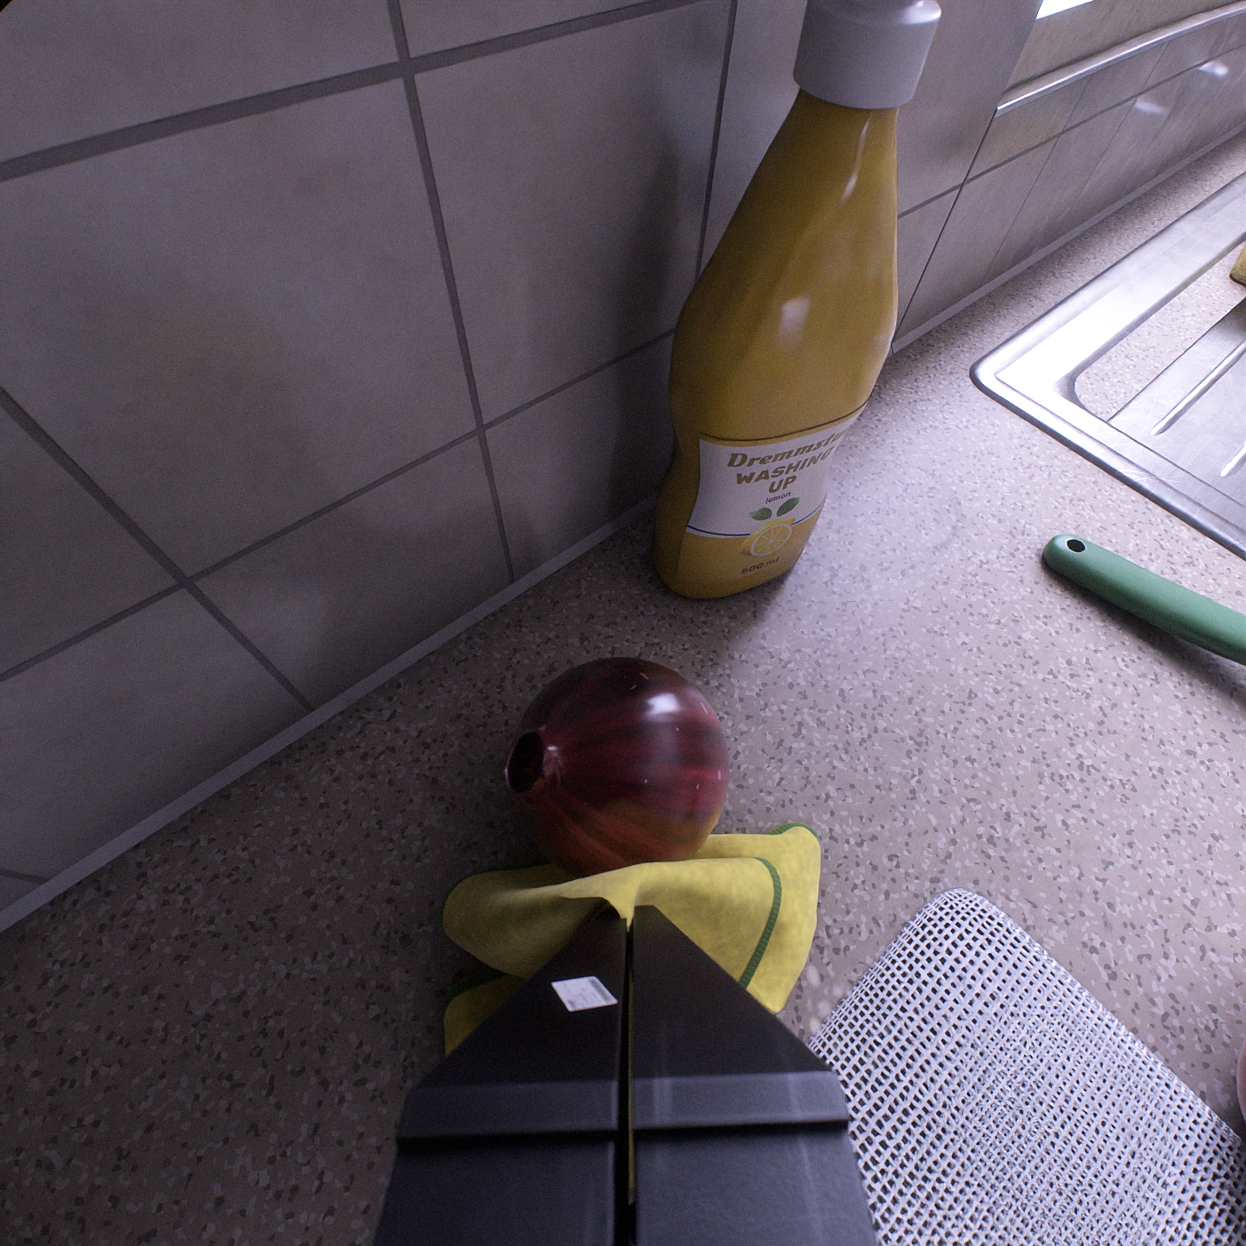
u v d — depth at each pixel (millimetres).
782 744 277
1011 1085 220
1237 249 518
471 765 263
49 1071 205
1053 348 430
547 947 188
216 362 148
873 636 308
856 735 282
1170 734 292
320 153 134
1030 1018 228
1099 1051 224
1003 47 275
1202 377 435
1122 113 413
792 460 241
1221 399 425
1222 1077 226
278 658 229
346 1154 199
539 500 272
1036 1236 199
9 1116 198
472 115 149
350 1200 194
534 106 158
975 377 409
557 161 172
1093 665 308
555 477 269
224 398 155
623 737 194
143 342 136
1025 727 289
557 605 305
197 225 129
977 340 433
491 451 232
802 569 325
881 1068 219
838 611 314
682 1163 72
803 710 286
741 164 218
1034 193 405
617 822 191
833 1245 66
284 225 139
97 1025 212
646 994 104
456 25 135
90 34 102
